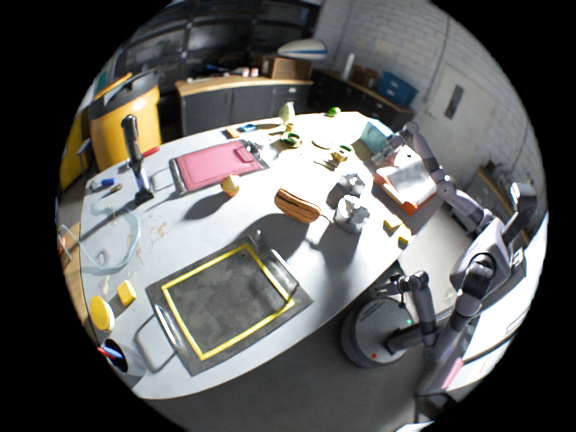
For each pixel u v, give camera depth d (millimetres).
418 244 2049
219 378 342
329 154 1067
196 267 525
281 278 569
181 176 740
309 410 849
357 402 913
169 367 311
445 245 2144
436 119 2659
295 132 1158
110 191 580
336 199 843
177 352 352
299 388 971
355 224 703
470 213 682
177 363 330
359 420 781
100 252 426
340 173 973
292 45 1834
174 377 295
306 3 2116
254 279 548
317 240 689
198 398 728
